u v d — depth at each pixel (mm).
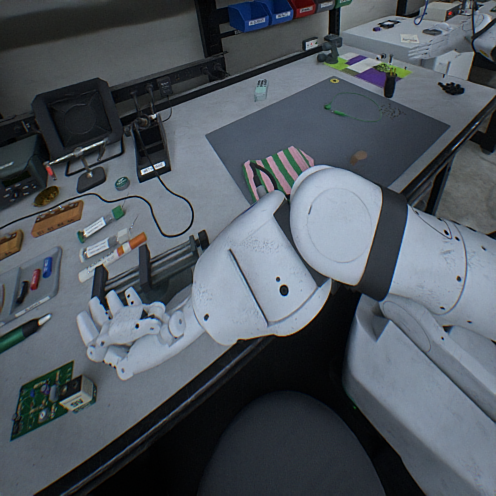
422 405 468
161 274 352
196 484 584
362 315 653
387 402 483
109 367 303
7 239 459
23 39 744
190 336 213
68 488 211
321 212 199
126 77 950
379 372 524
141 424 256
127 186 587
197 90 957
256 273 205
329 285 208
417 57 886
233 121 799
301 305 193
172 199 547
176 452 639
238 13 866
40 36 766
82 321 239
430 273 184
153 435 252
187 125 803
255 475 355
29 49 759
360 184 204
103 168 642
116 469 233
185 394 279
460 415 446
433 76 930
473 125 661
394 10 1848
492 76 2390
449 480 399
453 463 394
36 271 407
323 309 932
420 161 571
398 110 758
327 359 802
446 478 403
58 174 646
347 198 200
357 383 530
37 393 278
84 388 261
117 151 715
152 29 951
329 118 759
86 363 307
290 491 337
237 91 982
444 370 516
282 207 221
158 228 481
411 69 1002
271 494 335
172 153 687
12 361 307
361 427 655
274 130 733
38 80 796
